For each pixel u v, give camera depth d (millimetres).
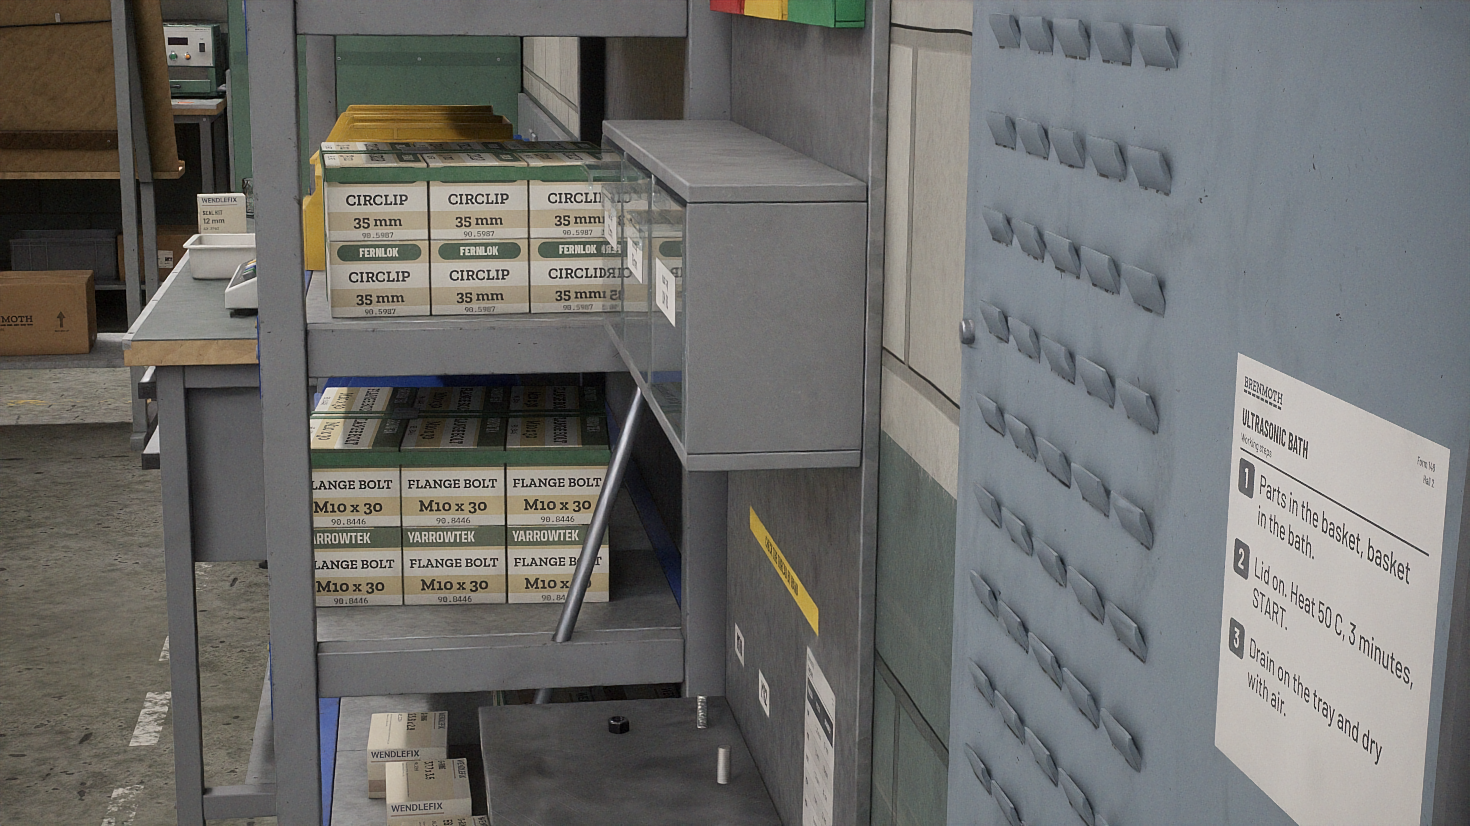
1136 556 817
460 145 2105
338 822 2352
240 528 3218
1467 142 557
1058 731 922
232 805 3263
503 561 2072
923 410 1232
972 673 1044
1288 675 677
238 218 4009
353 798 2420
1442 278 572
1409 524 593
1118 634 837
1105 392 841
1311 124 652
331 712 2700
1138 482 813
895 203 1290
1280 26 673
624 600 2096
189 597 3185
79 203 8897
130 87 6228
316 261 2220
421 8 1825
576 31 1850
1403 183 593
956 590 1088
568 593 1966
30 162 6651
